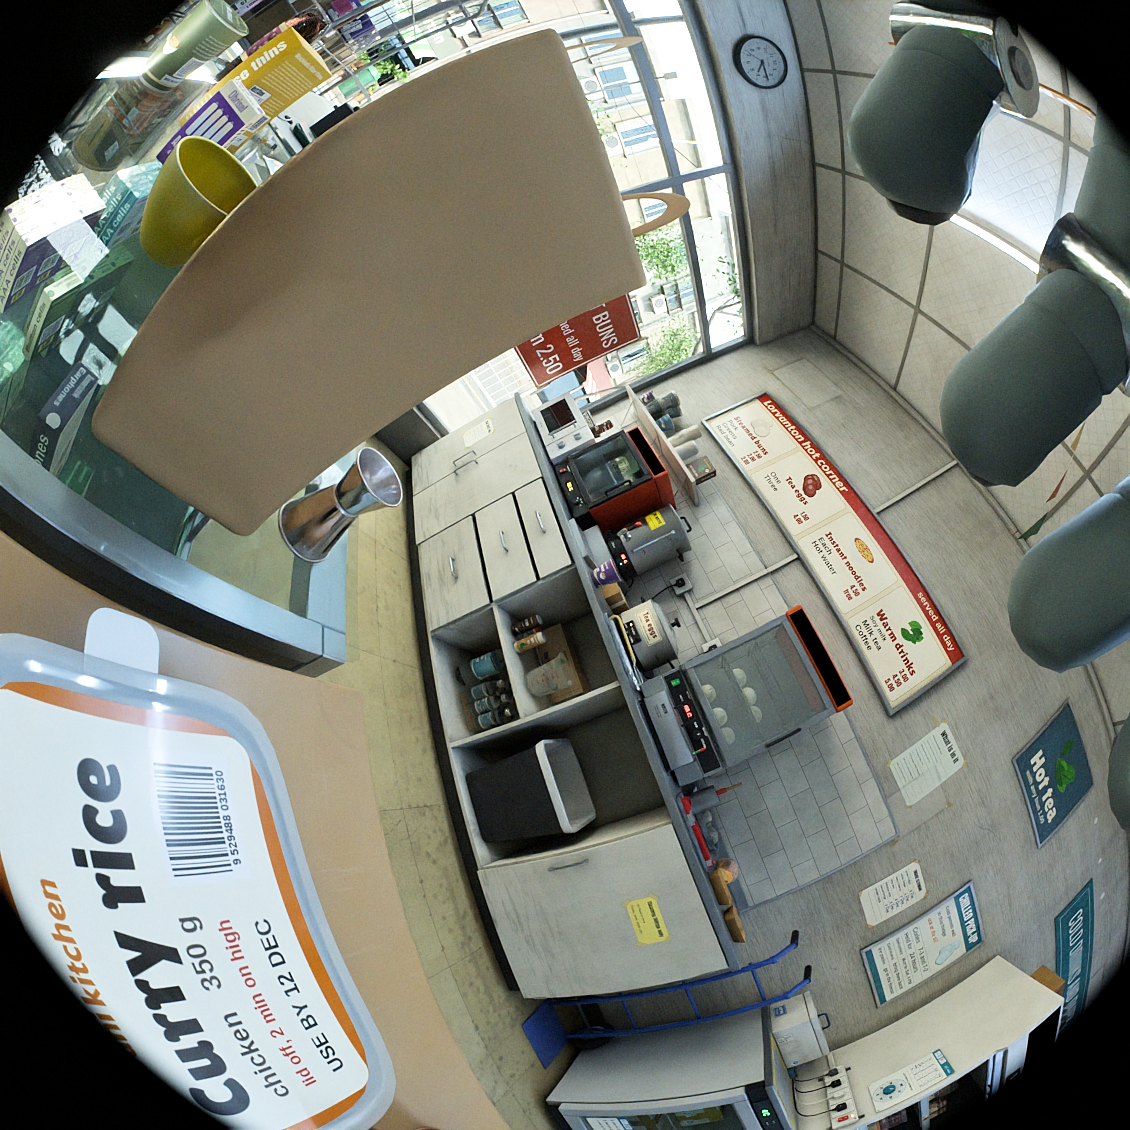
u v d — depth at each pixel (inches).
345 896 4.89
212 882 2.13
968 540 57.11
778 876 46.03
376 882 5.74
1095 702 30.69
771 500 75.61
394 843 38.60
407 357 5.54
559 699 64.75
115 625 2.49
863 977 30.03
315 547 8.61
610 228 4.81
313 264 3.75
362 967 3.96
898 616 57.24
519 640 62.34
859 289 68.48
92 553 3.31
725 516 78.03
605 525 77.16
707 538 77.27
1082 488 32.15
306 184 2.80
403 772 47.78
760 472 79.19
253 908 2.38
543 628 76.78
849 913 38.21
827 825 47.31
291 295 3.94
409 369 5.71
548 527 65.82
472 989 30.66
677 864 37.67
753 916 43.97
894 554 61.93
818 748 53.74
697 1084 17.95
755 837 50.59
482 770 53.07
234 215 2.61
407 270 4.42
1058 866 20.54
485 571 87.52
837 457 75.15
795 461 77.49
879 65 19.23
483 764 59.85
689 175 56.84
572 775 58.90
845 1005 27.85
